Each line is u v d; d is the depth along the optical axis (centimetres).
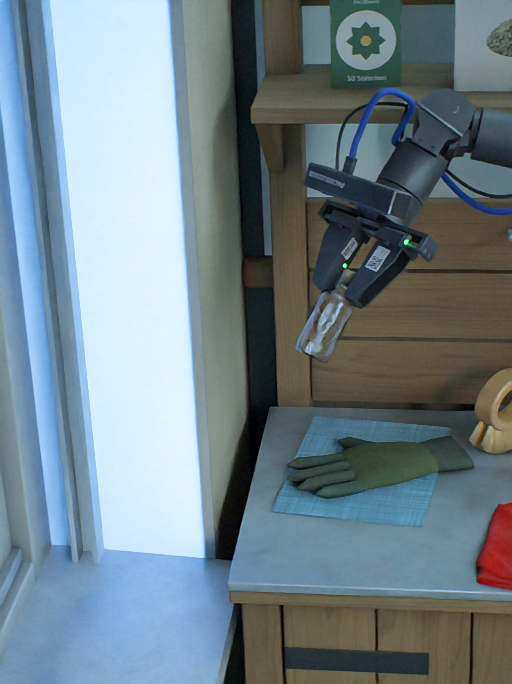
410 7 193.4
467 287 201.9
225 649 176.0
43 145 168.7
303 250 200.9
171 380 180.5
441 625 175.4
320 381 210.7
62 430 181.4
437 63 192.0
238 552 178.9
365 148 202.2
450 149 163.7
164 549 191.1
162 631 177.2
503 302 202.2
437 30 194.2
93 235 173.6
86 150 169.2
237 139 203.7
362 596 172.2
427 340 206.3
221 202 190.6
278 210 198.9
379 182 163.4
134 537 190.9
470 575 172.7
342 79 183.4
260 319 213.3
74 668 170.8
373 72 182.8
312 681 181.2
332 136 202.1
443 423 204.9
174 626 178.1
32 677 169.2
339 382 210.4
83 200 171.8
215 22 183.5
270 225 208.7
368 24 180.3
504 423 194.5
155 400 181.9
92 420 184.2
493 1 175.2
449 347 206.0
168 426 183.3
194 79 169.4
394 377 209.0
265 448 200.9
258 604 177.1
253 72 199.0
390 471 190.0
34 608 180.6
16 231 174.6
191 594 183.9
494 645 175.6
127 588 184.7
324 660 179.3
